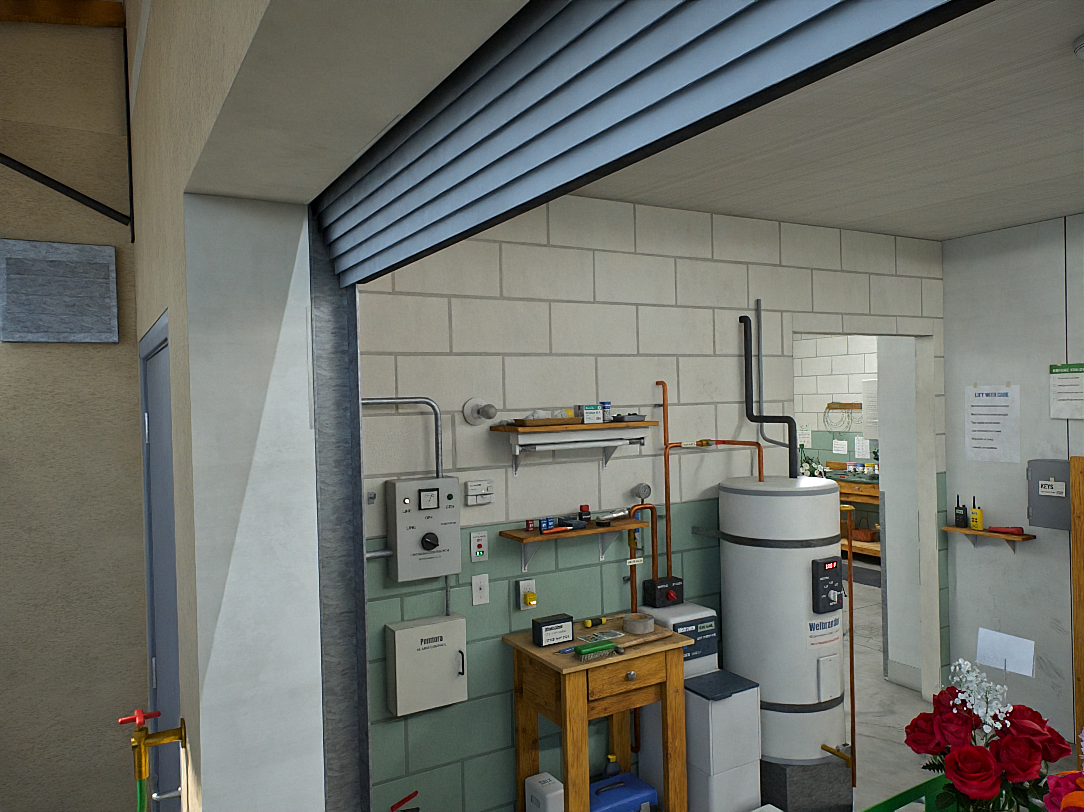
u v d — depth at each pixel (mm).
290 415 1371
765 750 3289
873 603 6769
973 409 4445
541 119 784
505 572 3141
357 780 1503
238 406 1328
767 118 2449
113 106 2451
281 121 974
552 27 725
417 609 2953
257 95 891
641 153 697
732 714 3093
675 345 3581
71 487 2394
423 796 2965
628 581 3446
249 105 920
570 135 756
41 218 2356
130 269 2473
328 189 1353
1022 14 1818
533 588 3152
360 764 1500
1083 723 3555
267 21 720
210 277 1306
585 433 3093
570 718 2783
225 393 1318
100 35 2434
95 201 2364
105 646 2439
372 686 2866
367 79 854
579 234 3318
